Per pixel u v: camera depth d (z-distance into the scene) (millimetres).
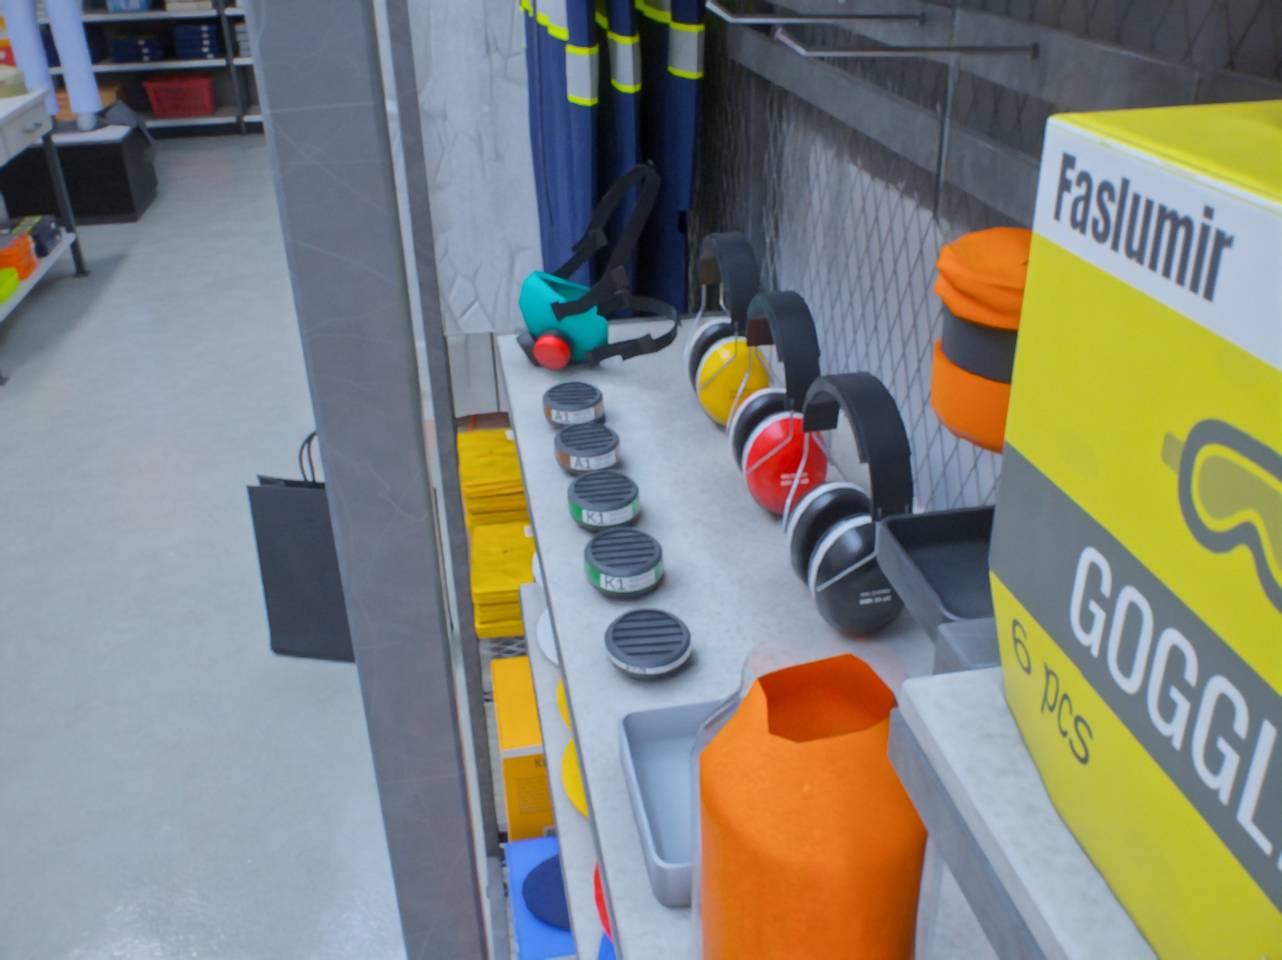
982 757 307
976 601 645
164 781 2221
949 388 573
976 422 564
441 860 342
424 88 1965
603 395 1240
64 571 2905
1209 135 237
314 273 257
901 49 670
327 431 274
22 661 2574
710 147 1713
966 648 353
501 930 1767
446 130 2004
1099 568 258
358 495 283
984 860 290
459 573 1645
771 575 975
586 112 1394
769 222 1555
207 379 3989
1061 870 272
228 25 7795
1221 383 209
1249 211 197
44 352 4256
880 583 851
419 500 287
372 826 2103
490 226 2081
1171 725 237
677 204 1503
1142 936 255
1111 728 260
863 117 969
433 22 1917
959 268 551
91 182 5694
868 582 848
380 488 283
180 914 1936
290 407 3763
